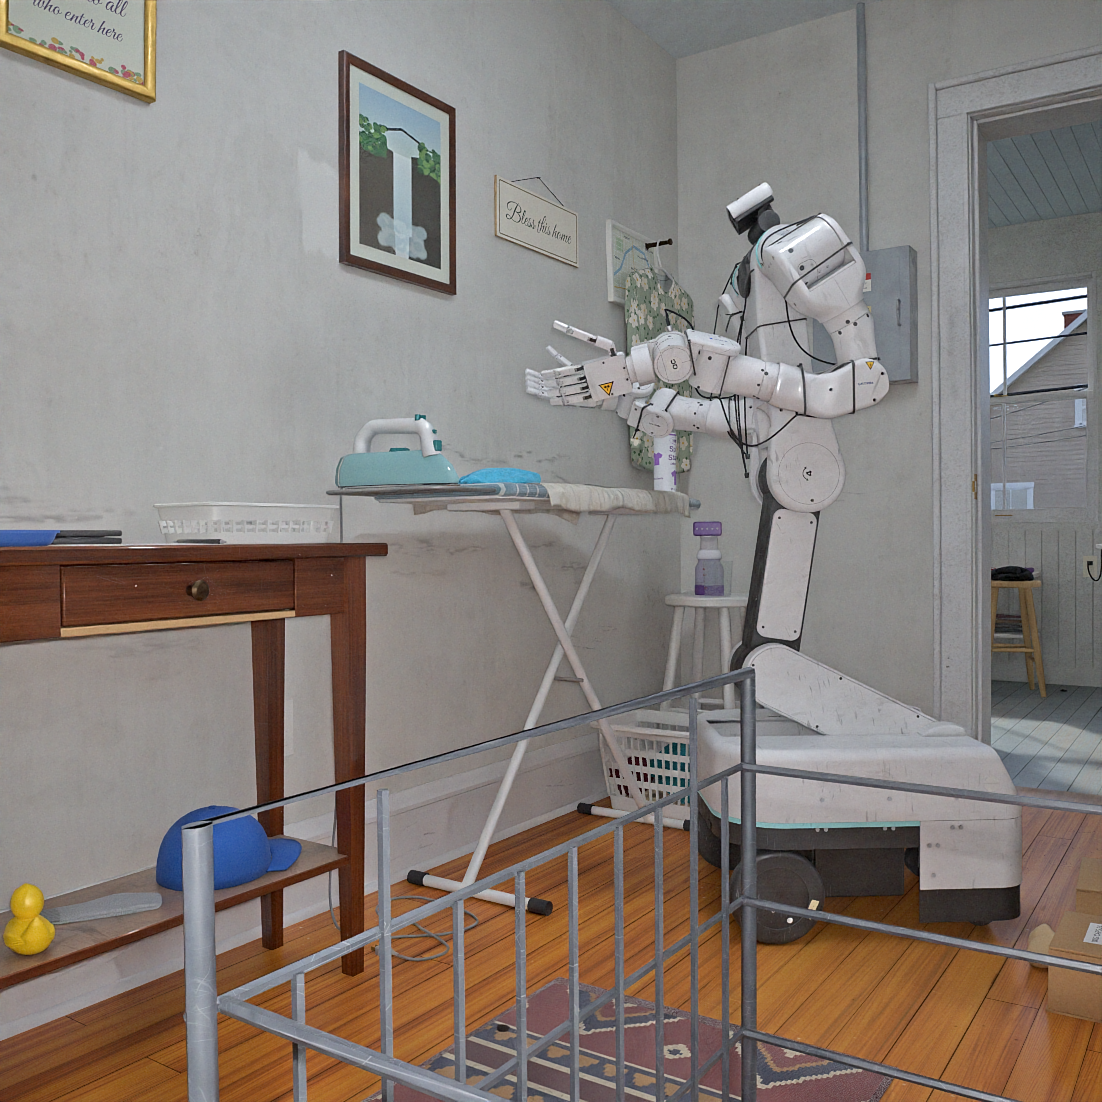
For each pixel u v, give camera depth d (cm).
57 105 170.6
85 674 175.2
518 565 279.8
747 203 215.0
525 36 282.7
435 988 180.1
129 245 182.1
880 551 320.5
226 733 199.7
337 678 185.1
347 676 183.7
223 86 198.8
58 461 171.2
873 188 320.2
